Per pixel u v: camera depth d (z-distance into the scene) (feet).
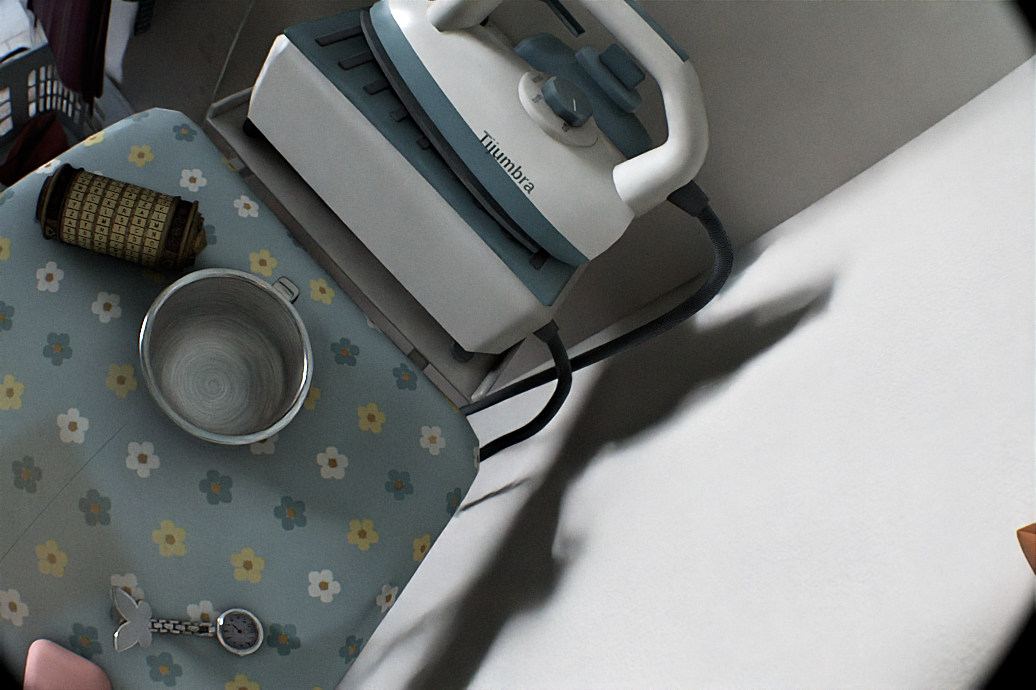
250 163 1.316
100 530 0.733
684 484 1.191
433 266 1.266
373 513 1.102
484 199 1.168
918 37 1.202
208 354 1.018
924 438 0.703
